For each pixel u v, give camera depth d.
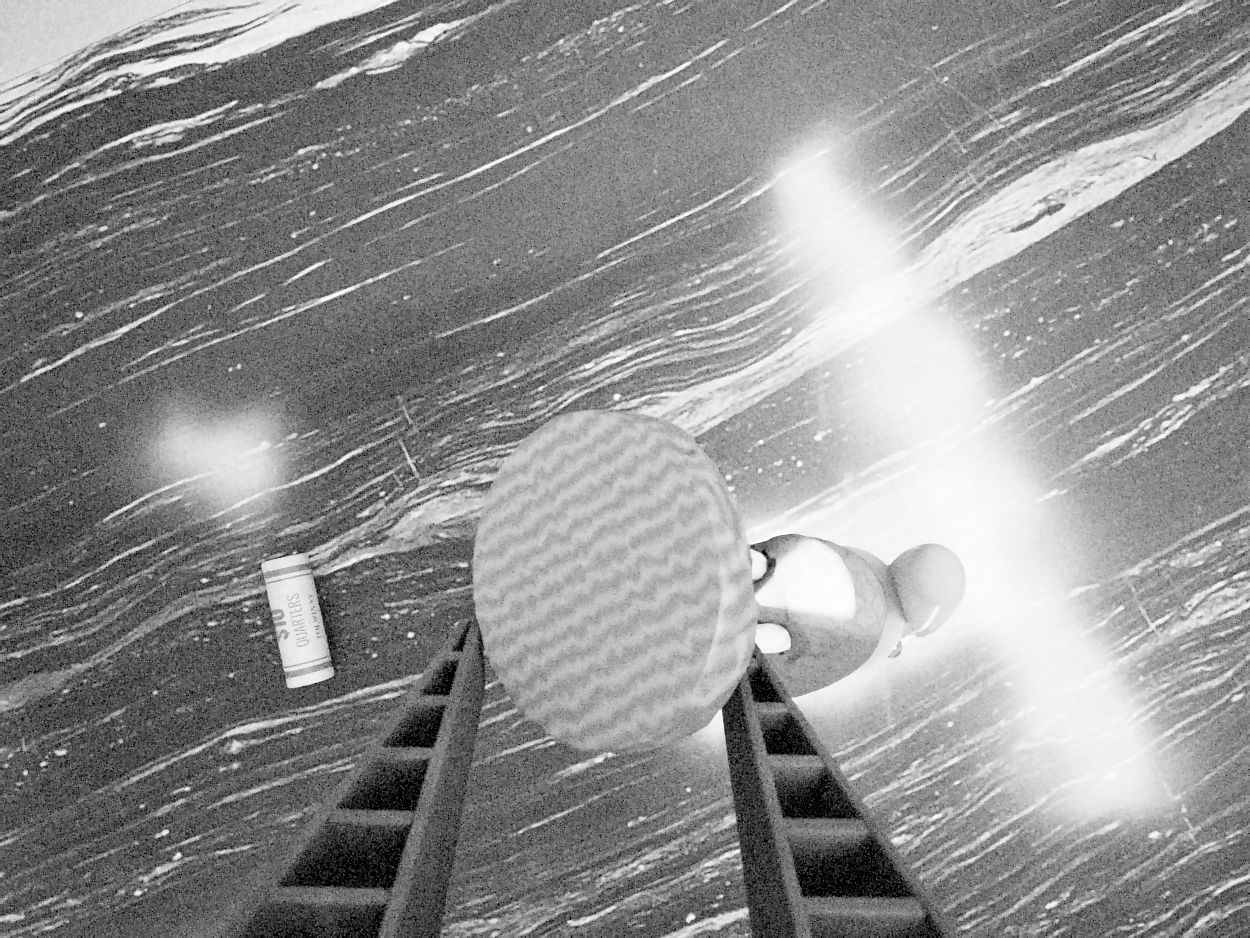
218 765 0.499
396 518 0.502
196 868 0.497
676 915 0.489
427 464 0.503
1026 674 0.491
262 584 0.502
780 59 0.508
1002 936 0.485
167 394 0.508
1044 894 0.485
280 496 0.504
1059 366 0.497
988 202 0.502
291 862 0.103
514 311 0.506
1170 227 0.499
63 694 0.502
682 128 0.508
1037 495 0.495
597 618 0.138
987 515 0.495
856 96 0.506
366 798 0.120
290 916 0.099
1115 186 0.501
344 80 0.513
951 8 0.507
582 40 0.511
